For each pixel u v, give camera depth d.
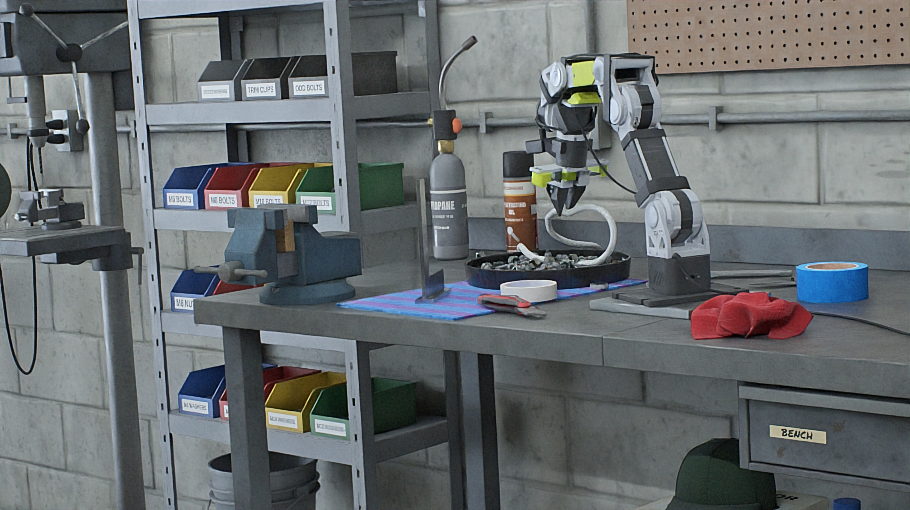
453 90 3.560
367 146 3.756
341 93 3.349
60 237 3.937
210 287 3.764
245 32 3.984
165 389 3.860
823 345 2.216
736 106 3.092
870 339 2.242
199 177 3.883
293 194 3.536
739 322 2.300
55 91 4.537
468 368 3.486
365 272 3.250
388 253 3.754
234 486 3.042
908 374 2.065
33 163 4.651
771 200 3.067
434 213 3.367
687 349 2.284
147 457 4.463
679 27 3.127
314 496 3.866
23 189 4.703
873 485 2.151
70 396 4.669
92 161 4.183
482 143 3.523
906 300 2.554
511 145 3.470
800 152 3.014
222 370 3.959
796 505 2.880
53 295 4.669
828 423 2.184
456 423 3.650
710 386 3.209
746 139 3.087
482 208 3.547
